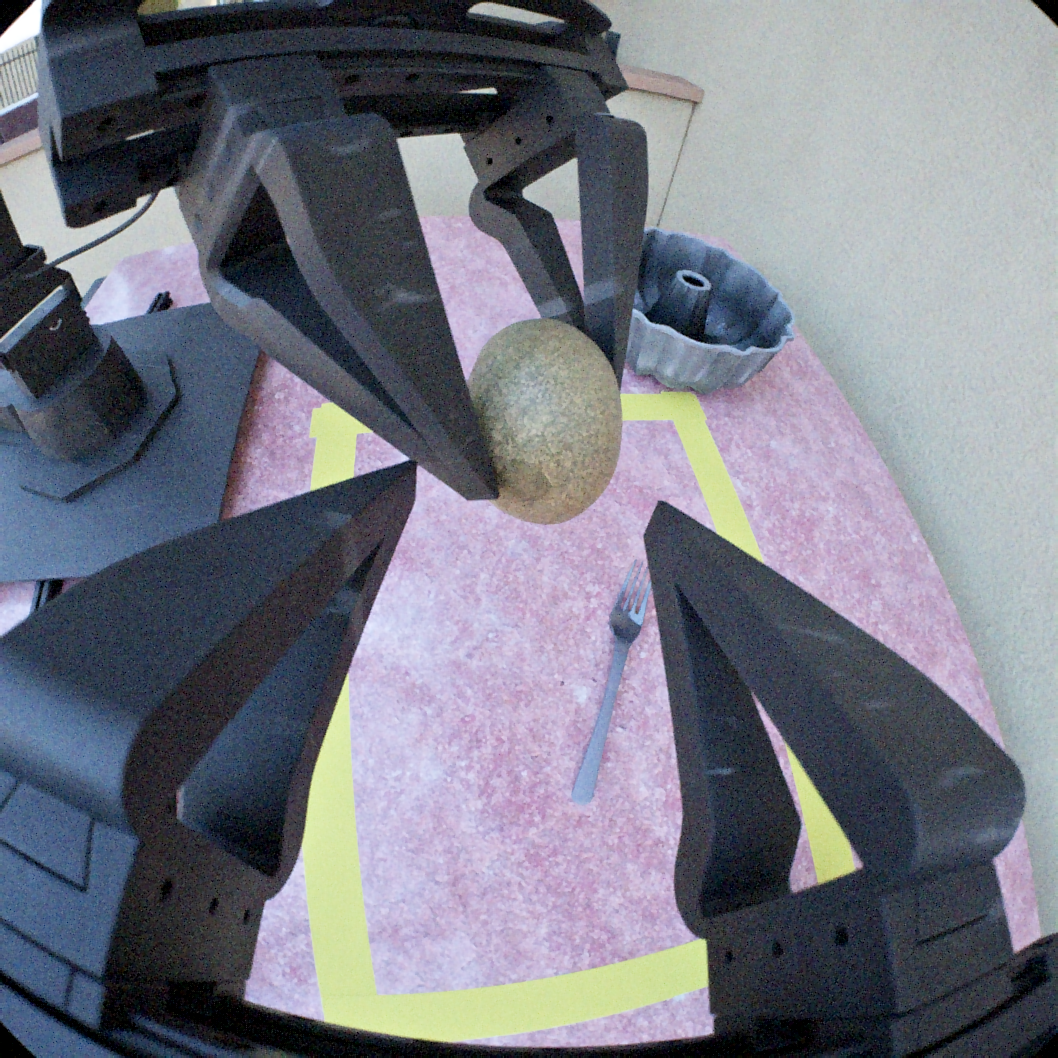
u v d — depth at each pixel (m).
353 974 0.245
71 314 0.325
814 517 0.494
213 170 0.060
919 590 0.464
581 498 0.112
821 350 0.797
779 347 0.485
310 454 0.454
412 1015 0.235
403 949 0.260
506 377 0.100
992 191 0.389
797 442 0.551
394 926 0.268
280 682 0.067
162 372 0.445
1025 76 0.262
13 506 0.348
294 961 0.242
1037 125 0.284
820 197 0.710
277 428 0.466
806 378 0.624
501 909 0.284
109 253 1.047
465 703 0.358
